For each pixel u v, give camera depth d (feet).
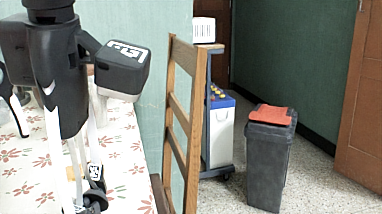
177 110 2.775
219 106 5.800
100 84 0.808
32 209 1.364
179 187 4.392
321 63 7.405
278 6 9.100
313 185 6.139
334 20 6.850
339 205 5.518
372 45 5.490
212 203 5.635
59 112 0.838
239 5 11.867
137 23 3.559
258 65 10.699
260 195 5.338
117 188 1.511
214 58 12.559
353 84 5.918
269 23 9.706
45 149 1.943
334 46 6.918
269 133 4.844
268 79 10.073
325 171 6.644
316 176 6.457
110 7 3.417
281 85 9.302
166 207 2.979
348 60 6.536
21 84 0.845
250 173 5.284
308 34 7.807
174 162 4.248
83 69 0.879
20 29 0.769
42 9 0.746
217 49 5.331
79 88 0.876
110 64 0.779
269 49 9.844
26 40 0.779
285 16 8.776
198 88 2.080
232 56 12.802
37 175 1.642
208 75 5.416
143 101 3.852
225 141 6.085
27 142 2.049
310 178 6.387
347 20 6.471
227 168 6.130
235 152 7.571
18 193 1.484
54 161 0.882
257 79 10.866
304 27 7.946
